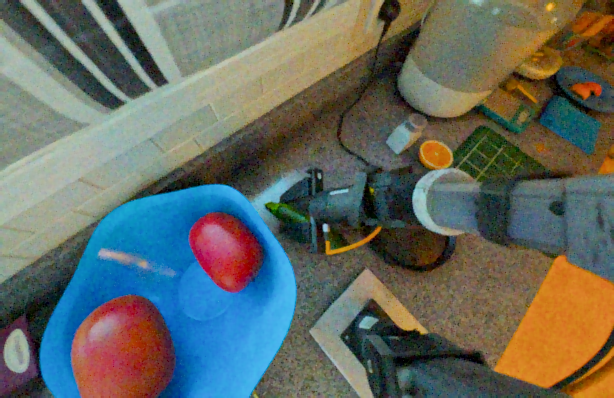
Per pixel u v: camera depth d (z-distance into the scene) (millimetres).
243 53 286
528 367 1005
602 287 1163
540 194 89
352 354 330
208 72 269
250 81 331
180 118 289
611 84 635
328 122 535
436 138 522
